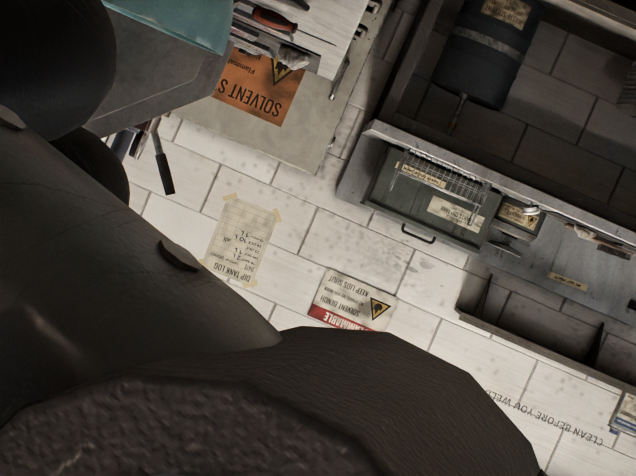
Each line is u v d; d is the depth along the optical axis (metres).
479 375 5.643
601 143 5.600
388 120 4.913
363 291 5.612
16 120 0.065
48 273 0.057
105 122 3.350
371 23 5.063
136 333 0.057
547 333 5.638
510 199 5.395
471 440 0.061
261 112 5.074
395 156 5.170
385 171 5.172
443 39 5.568
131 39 2.749
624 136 5.600
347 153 5.587
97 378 0.056
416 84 5.576
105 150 0.135
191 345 0.058
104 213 0.062
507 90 5.225
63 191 0.062
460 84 5.146
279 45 2.936
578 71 5.583
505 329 5.499
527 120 5.590
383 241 5.608
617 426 5.522
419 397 0.060
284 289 5.612
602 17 4.949
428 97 5.580
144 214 5.588
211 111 5.071
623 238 4.917
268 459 0.050
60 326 0.056
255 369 0.053
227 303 0.062
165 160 4.027
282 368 0.054
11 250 0.058
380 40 5.565
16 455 0.053
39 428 0.052
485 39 5.132
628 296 5.597
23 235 0.058
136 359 0.056
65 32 0.113
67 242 0.059
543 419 5.657
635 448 5.668
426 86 5.577
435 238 5.229
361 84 5.573
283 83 5.069
